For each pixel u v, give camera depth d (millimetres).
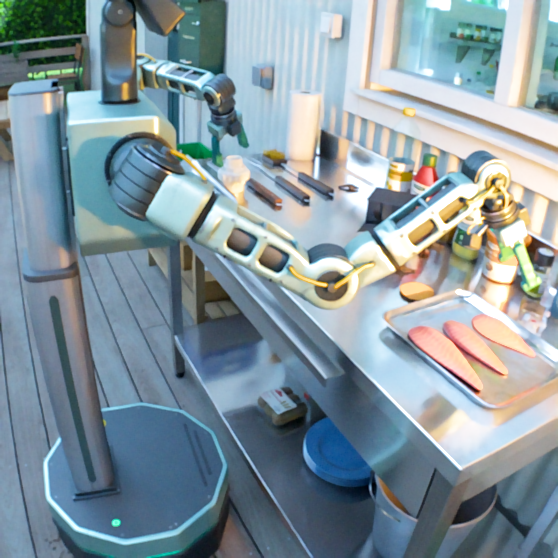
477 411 790
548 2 1130
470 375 847
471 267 1218
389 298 1074
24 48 7032
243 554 1470
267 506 1633
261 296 1175
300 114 1775
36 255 981
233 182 1508
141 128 866
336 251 877
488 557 1240
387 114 1589
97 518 1245
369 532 1319
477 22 3113
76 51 6092
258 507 1627
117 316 2515
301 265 855
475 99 1311
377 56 1621
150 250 2872
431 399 813
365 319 1003
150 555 1244
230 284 1387
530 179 1173
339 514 1370
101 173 878
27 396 1975
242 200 1493
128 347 2312
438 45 3051
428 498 782
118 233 940
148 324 2474
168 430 1547
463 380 848
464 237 892
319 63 1919
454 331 948
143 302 2636
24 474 1638
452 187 846
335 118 1892
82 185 875
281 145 2283
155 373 2173
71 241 1026
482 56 3241
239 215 828
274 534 1540
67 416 1165
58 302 1028
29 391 2002
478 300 1053
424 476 787
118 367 2187
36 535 1435
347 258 863
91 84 6592
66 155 937
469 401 811
